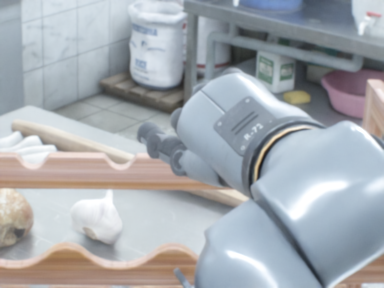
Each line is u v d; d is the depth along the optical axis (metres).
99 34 3.940
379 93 0.872
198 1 3.635
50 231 1.196
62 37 3.761
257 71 3.717
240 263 0.477
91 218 1.143
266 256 0.477
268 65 3.647
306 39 3.286
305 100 3.577
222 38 3.586
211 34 3.616
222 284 0.479
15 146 1.401
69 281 0.757
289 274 0.473
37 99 3.738
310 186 0.485
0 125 1.515
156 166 0.917
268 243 0.481
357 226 0.481
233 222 0.496
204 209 1.268
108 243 1.163
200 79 4.033
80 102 3.921
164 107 3.843
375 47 3.127
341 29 3.413
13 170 0.910
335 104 3.488
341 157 0.489
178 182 0.925
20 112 1.570
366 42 3.143
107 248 1.161
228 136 0.614
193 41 3.618
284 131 0.564
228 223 0.498
